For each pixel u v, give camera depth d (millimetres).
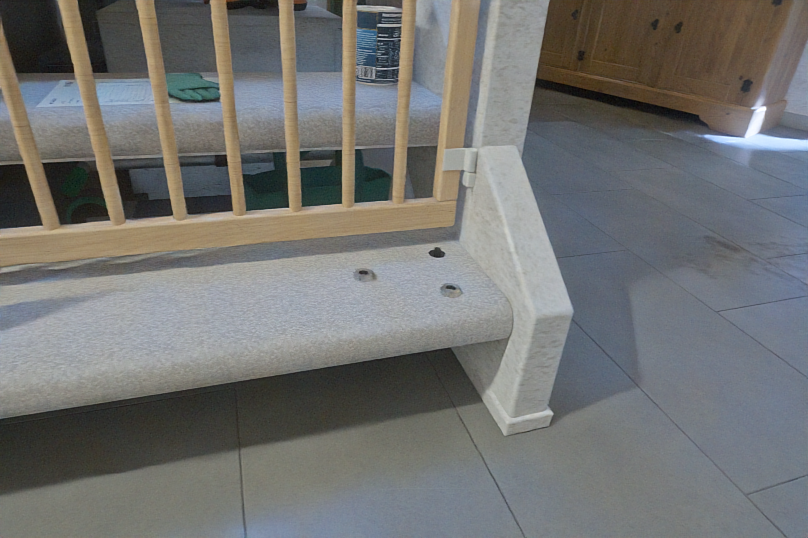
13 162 637
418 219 741
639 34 2428
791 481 666
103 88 734
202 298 624
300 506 598
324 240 771
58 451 643
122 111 643
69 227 609
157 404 721
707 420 753
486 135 693
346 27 590
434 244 780
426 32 833
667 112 2556
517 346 656
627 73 2522
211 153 704
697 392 804
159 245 645
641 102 2730
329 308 621
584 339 907
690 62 2297
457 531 583
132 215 1083
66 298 608
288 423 705
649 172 1725
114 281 645
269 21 1121
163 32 1071
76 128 623
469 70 654
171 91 690
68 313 583
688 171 1760
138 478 617
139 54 1078
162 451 653
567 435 714
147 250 644
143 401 724
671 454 695
